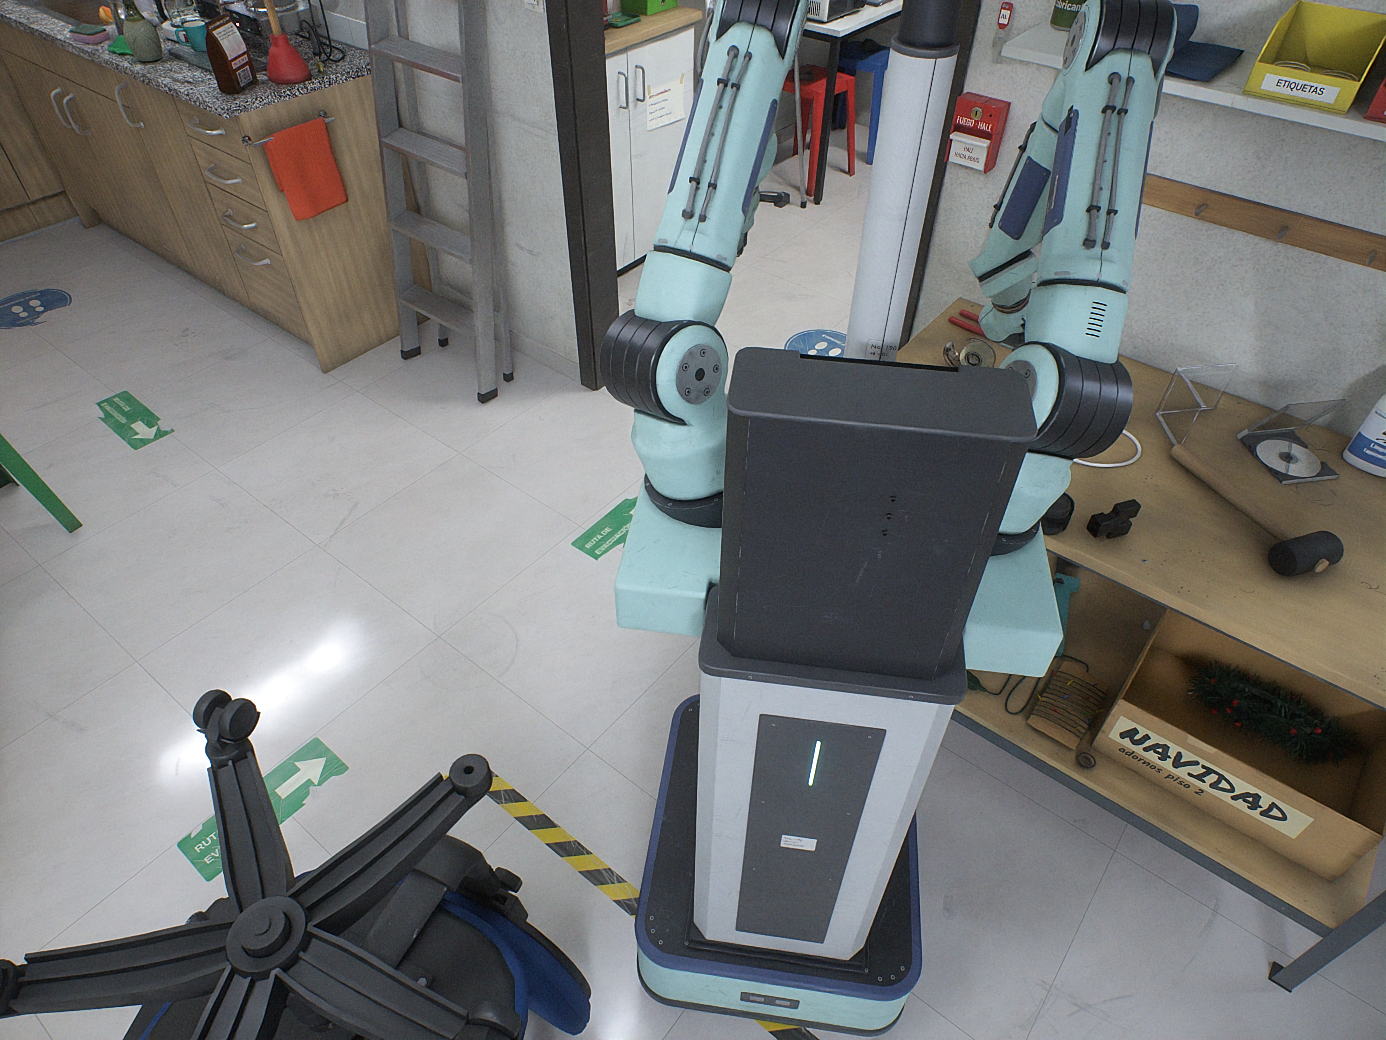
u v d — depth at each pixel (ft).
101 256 12.016
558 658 7.299
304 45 9.281
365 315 10.208
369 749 6.670
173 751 6.636
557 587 7.855
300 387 9.938
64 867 5.994
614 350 3.315
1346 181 4.700
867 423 2.364
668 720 6.887
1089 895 5.950
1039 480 3.300
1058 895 5.947
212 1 8.831
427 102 9.077
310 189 8.798
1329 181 4.746
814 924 4.479
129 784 6.439
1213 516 4.791
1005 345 4.894
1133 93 3.119
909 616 2.869
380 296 10.255
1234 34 4.656
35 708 6.889
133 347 10.463
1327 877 5.190
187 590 7.773
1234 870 5.284
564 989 4.441
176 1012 3.702
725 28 3.205
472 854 4.160
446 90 8.793
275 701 6.964
